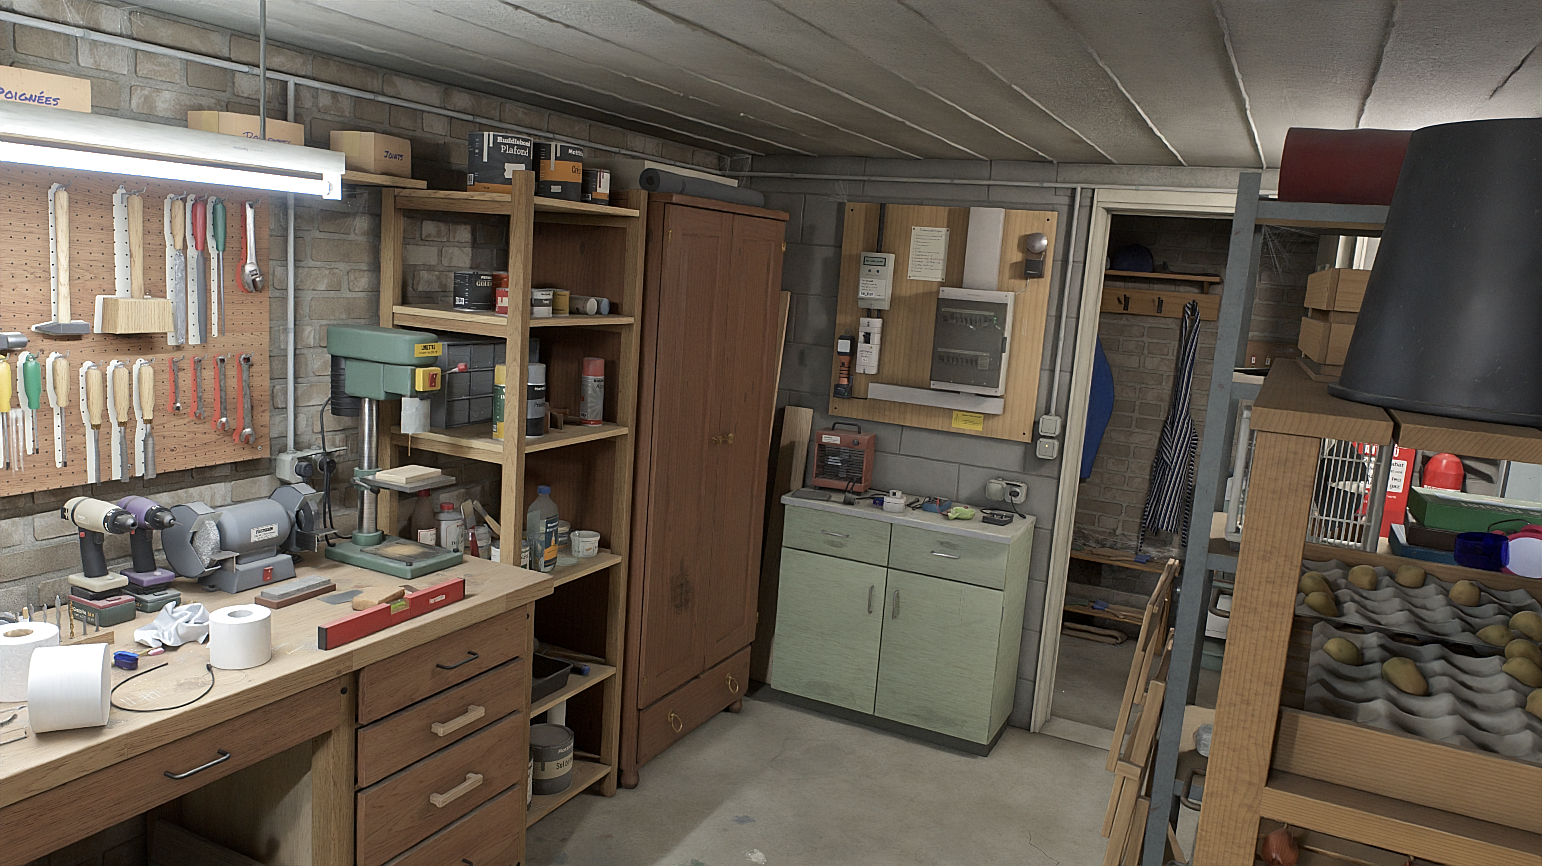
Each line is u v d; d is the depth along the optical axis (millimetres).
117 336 2238
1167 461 5033
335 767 2172
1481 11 1527
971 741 3902
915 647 3894
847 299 4253
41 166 2059
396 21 2199
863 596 3963
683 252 3243
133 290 2206
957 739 3925
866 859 3154
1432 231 870
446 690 2431
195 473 2490
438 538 3093
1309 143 2008
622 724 3423
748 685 4382
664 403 3253
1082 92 2411
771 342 3858
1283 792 847
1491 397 830
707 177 3618
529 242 2678
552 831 3180
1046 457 3945
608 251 3241
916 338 4144
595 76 2716
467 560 2767
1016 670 4112
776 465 4499
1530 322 818
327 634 2103
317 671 2050
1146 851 2215
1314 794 846
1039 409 3982
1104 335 5250
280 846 2338
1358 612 1234
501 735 2608
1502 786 812
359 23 2243
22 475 2106
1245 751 856
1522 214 821
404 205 2827
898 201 4132
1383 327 904
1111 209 3888
